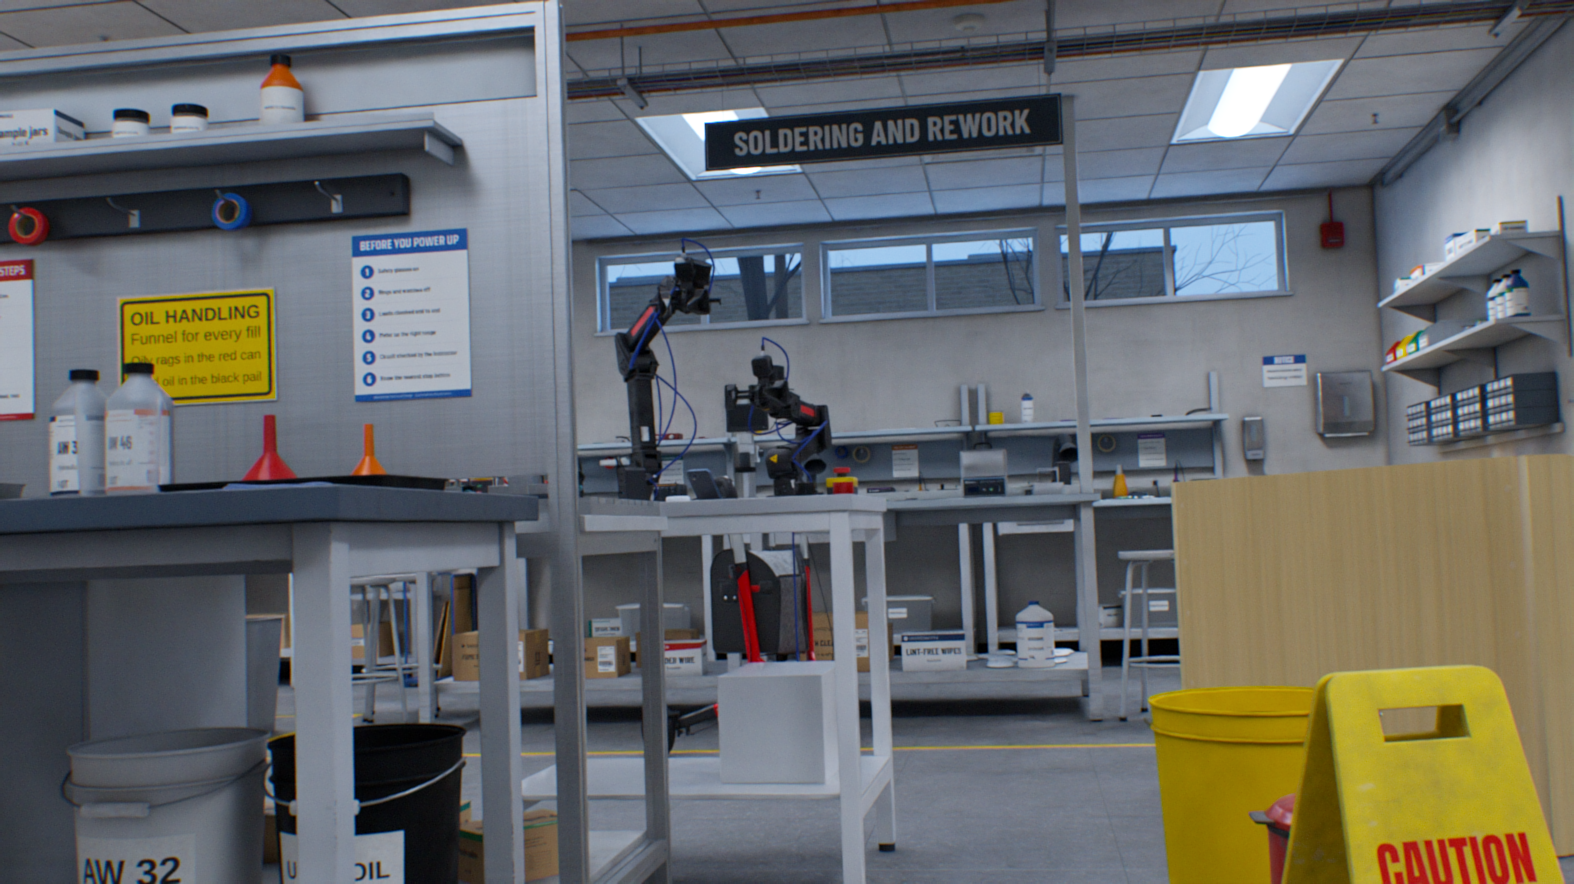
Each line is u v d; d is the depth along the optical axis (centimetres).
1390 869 152.7
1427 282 666.1
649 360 380.8
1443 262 668.2
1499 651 345.7
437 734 220.4
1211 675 450.6
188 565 244.3
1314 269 851.8
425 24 255.5
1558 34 558.3
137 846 201.6
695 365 905.6
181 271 264.4
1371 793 155.0
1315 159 782.7
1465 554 354.9
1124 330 866.6
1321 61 616.6
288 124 248.9
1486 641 349.3
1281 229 865.0
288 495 172.3
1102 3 535.1
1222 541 444.3
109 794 202.1
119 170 265.6
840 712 310.8
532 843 259.7
